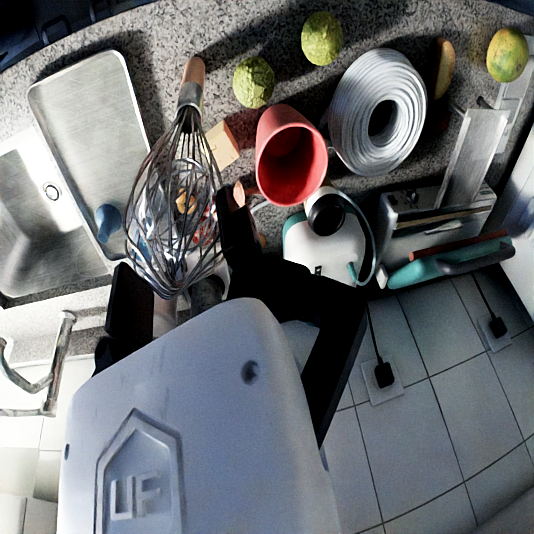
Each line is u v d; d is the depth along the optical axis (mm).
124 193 432
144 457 66
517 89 382
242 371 69
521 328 555
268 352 69
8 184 543
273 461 54
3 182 535
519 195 508
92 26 267
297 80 367
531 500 309
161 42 302
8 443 500
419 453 455
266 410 61
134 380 80
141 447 68
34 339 651
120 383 82
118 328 125
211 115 382
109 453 70
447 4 299
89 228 447
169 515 55
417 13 310
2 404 557
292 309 104
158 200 455
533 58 338
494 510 363
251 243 109
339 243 473
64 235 674
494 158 505
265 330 73
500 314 588
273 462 54
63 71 279
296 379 73
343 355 79
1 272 562
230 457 58
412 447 464
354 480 449
